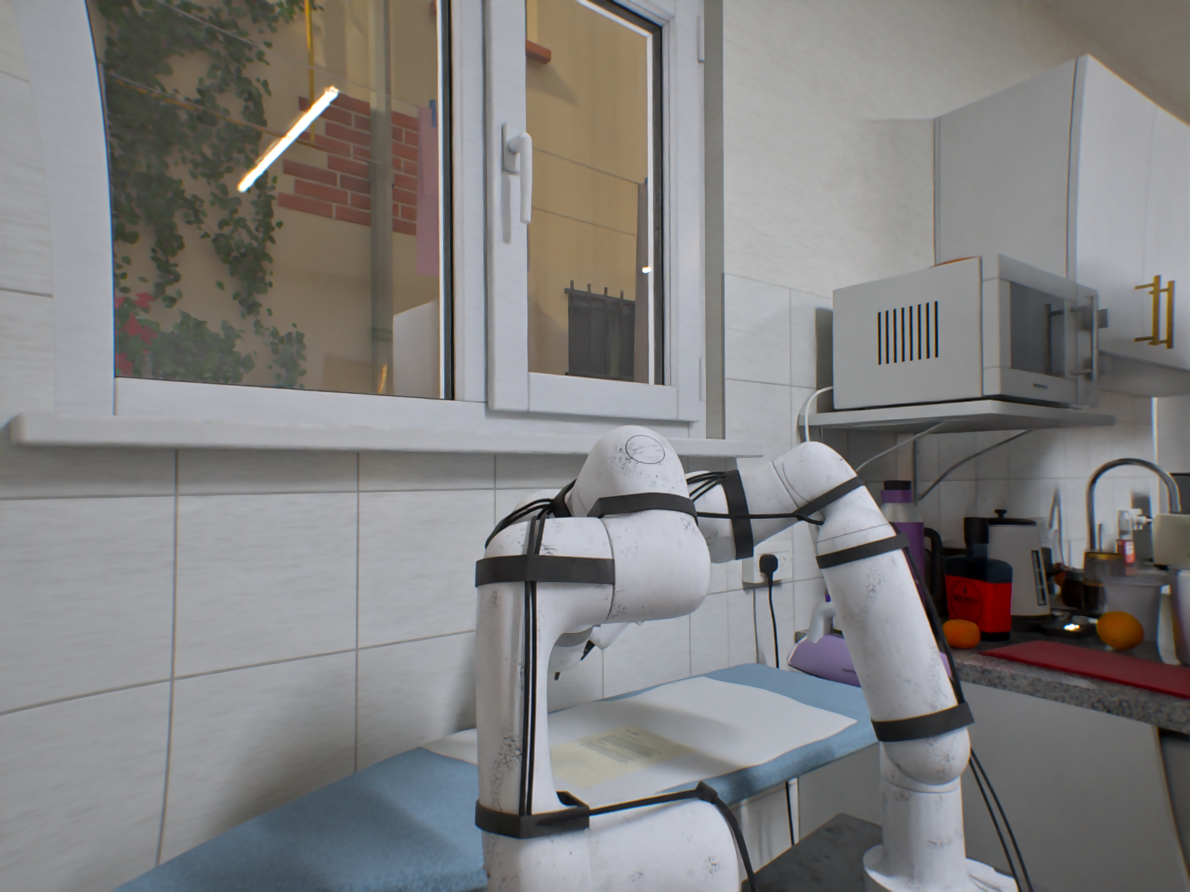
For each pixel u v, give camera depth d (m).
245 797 0.877
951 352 1.375
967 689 1.274
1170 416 2.964
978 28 2.096
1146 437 2.919
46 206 0.782
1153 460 2.959
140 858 0.819
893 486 1.474
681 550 0.552
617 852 0.490
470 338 1.127
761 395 1.489
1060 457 2.422
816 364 1.608
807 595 1.567
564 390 1.209
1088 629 1.490
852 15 1.717
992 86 2.154
